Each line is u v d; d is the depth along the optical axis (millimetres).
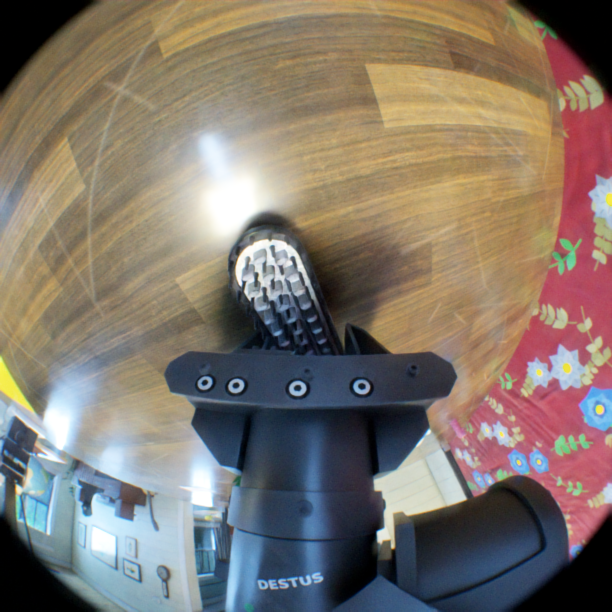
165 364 162
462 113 88
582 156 71
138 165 82
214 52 55
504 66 54
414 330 197
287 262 102
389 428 83
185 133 80
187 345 155
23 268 78
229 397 65
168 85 60
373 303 167
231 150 91
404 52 64
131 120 65
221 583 1581
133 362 155
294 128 91
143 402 188
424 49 60
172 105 68
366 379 69
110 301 120
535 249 175
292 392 66
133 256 109
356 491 53
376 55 66
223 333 155
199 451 278
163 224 104
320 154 101
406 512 1200
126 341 141
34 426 193
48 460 1355
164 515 1493
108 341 137
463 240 149
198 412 91
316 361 77
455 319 204
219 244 119
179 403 196
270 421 77
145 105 63
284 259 91
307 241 129
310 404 63
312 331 118
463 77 70
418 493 1300
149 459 295
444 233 142
